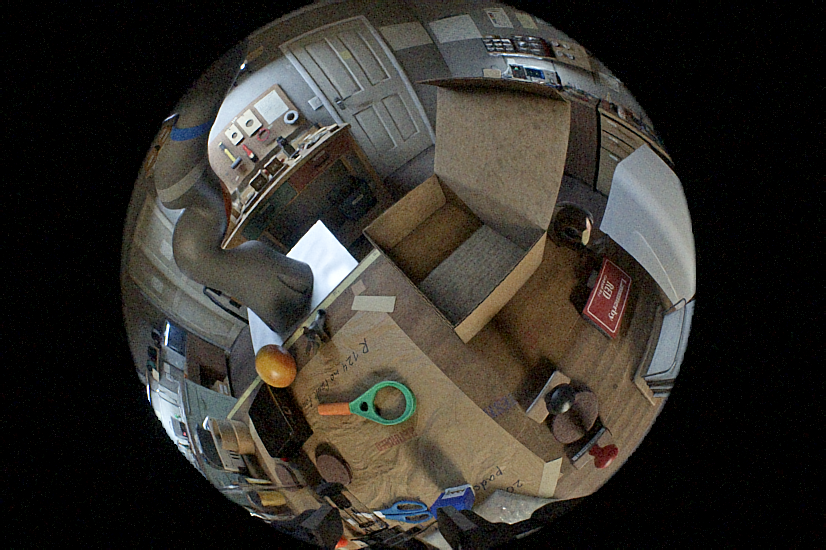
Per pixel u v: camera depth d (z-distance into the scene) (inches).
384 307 12.45
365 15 24.04
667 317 3.39
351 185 68.12
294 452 8.88
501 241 11.41
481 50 40.11
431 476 6.52
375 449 8.23
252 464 8.85
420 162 81.68
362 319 12.64
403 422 8.69
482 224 12.49
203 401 33.51
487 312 8.68
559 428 5.22
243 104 31.69
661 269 6.90
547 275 9.49
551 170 6.30
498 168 8.58
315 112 51.05
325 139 40.62
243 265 15.53
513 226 9.92
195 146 4.85
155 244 28.68
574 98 22.75
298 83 39.25
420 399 9.07
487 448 6.54
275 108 40.57
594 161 34.15
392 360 10.65
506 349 8.75
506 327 9.25
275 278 18.61
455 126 9.38
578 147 35.99
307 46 28.20
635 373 4.27
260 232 44.06
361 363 11.21
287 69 32.16
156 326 34.48
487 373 8.56
